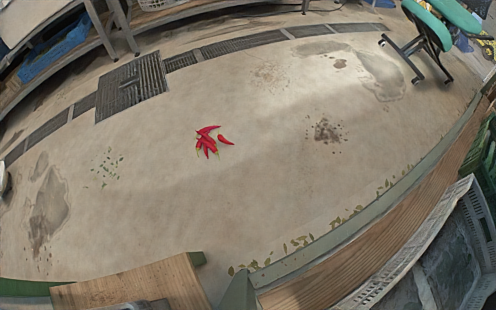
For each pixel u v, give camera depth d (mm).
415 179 451
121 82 950
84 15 850
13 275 391
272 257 556
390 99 864
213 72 931
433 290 271
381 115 810
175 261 389
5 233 489
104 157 718
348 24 1256
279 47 1035
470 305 188
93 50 1169
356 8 1477
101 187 656
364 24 1294
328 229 590
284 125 777
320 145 735
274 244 575
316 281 338
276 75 916
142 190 655
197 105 831
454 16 512
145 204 632
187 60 989
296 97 848
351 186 656
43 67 771
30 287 234
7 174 602
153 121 797
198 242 578
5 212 547
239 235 589
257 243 577
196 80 906
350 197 637
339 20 1275
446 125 799
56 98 934
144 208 625
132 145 743
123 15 782
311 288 331
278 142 741
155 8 958
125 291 345
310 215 614
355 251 361
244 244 576
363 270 339
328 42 1084
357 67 973
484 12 354
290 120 789
